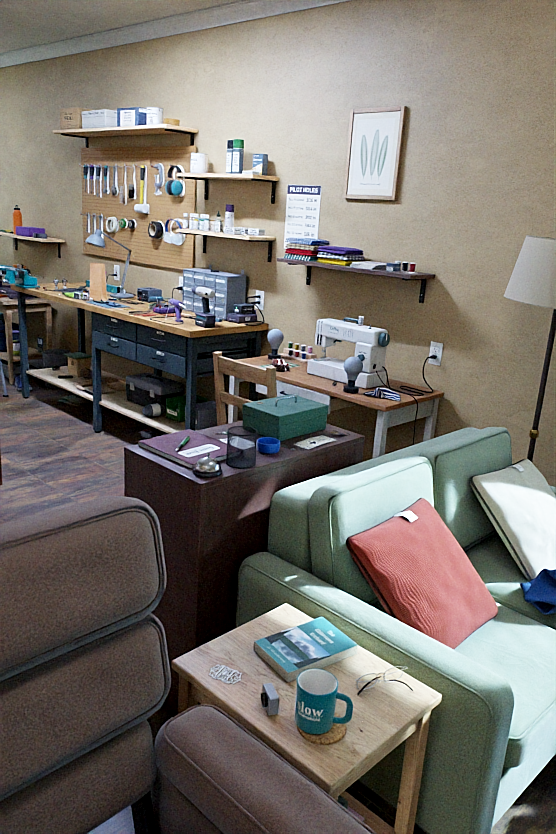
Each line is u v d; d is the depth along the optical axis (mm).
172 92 4631
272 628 1737
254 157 4079
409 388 3545
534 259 2717
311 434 2418
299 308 4148
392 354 3730
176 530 2049
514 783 1776
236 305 4259
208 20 4260
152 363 4249
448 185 3341
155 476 2081
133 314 4320
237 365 3274
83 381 5256
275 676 1560
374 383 3499
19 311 5400
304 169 3947
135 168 5012
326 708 1369
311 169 3912
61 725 1145
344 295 3893
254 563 2024
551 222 3029
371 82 3548
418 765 1573
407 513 2083
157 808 1395
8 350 5867
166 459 2095
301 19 3792
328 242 3846
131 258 5230
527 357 3204
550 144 2980
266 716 1436
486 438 2595
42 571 1094
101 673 1197
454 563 2055
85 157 5438
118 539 1195
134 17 4521
